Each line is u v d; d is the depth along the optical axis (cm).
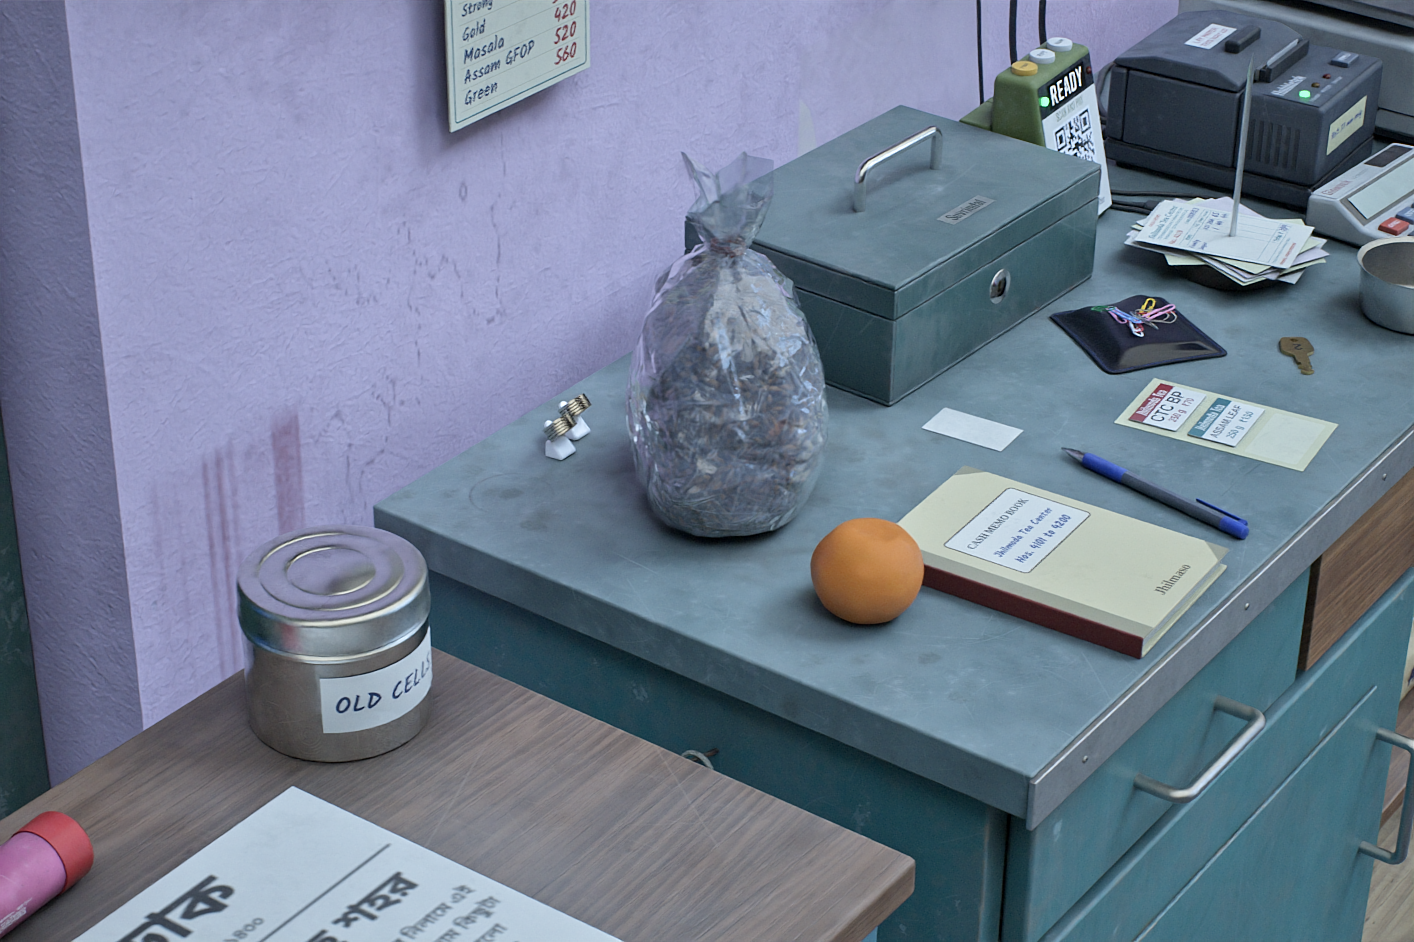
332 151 162.4
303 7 156.6
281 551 150.7
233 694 154.8
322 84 159.9
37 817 139.1
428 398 177.1
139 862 141.7
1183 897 173.5
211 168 154.5
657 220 192.2
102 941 135.4
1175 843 170.2
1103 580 159.6
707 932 137.4
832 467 173.5
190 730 151.8
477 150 173.5
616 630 160.2
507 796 146.9
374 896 138.6
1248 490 171.5
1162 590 158.8
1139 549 162.6
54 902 138.9
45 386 156.4
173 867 141.4
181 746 150.5
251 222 158.5
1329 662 184.3
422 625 148.9
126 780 147.8
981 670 154.0
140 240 151.7
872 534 156.7
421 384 176.0
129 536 158.2
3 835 143.6
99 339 151.7
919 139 188.4
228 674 169.1
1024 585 159.1
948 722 149.7
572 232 184.4
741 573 162.6
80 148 146.1
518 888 140.2
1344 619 183.8
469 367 179.6
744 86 196.0
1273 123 204.9
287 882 139.5
